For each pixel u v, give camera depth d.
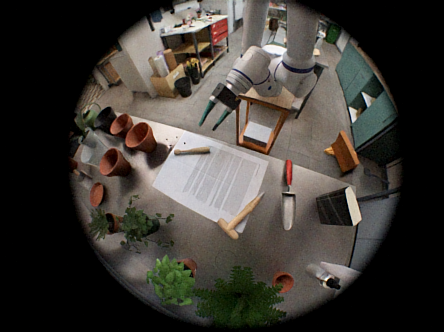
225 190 0.480
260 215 0.443
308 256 0.373
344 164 1.311
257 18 0.318
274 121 1.700
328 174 1.392
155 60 1.314
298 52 0.387
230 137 1.604
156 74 1.586
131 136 0.476
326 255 0.366
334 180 0.485
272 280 0.312
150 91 1.829
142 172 0.511
